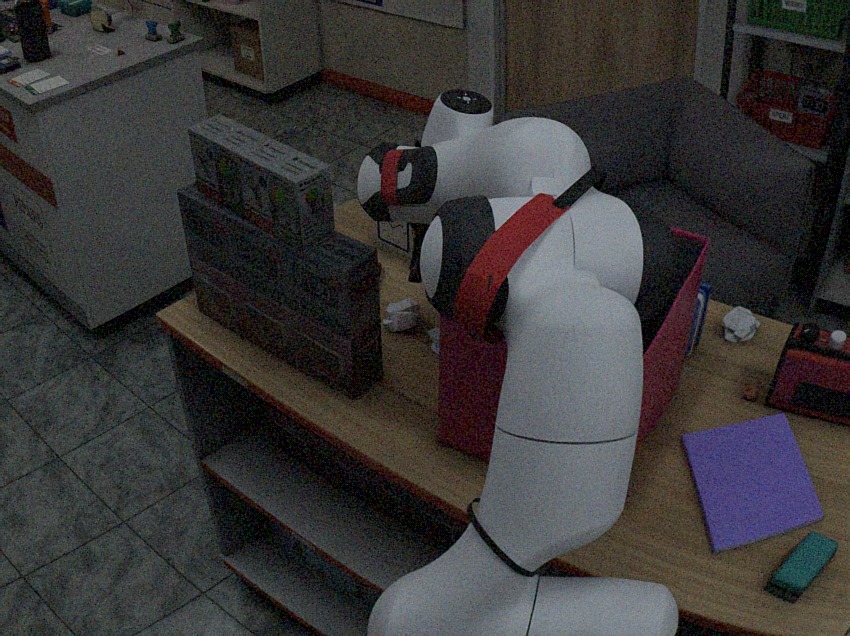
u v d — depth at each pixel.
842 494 0.772
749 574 0.709
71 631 1.531
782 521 0.766
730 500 0.836
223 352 1.311
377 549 1.277
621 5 3.259
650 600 0.468
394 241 1.518
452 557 0.531
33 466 2.108
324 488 1.439
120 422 2.296
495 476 0.535
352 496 1.412
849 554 0.658
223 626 1.566
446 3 3.813
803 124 2.503
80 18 3.063
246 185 1.216
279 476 1.480
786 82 2.703
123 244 2.665
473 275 0.605
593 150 2.385
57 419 2.307
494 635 0.472
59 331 2.735
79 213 2.530
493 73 3.748
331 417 1.146
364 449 1.076
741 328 1.141
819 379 0.917
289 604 1.503
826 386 0.910
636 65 3.275
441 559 0.544
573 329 0.533
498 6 3.677
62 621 1.561
